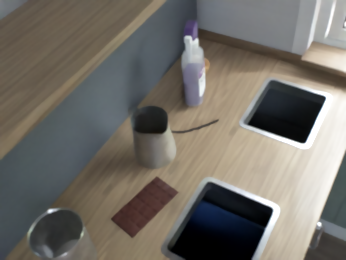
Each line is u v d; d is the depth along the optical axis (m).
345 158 1.461
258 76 1.237
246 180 0.988
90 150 1.045
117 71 1.030
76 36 0.640
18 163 0.827
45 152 0.890
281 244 0.872
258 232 1.157
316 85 1.193
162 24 1.150
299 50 1.235
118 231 0.920
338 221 1.751
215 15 1.312
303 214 0.916
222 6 1.273
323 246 1.815
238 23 1.288
